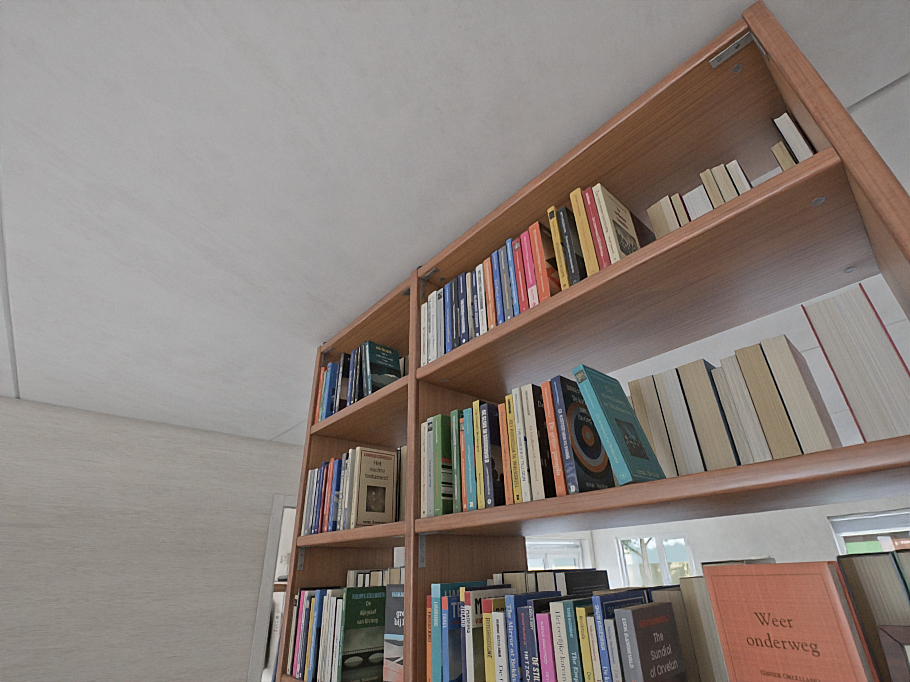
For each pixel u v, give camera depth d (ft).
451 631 2.324
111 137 2.559
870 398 1.690
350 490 3.561
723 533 22.369
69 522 6.212
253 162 2.768
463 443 2.674
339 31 2.097
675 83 2.210
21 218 3.110
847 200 1.697
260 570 7.672
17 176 2.775
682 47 2.198
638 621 1.647
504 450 2.400
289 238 3.418
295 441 8.727
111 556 6.388
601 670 1.668
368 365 3.934
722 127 2.444
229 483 7.872
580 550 27.472
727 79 2.191
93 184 2.867
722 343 5.292
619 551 26.443
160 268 3.697
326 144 2.670
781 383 1.971
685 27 2.111
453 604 2.396
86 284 3.862
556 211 2.668
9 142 2.548
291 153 2.719
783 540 20.371
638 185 2.822
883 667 1.431
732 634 1.603
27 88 2.263
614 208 2.447
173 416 7.187
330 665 3.032
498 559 3.093
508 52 2.211
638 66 2.285
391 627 2.930
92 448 6.721
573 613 1.817
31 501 6.017
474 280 3.080
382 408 3.772
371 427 4.264
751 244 1.933
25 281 3.788
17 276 3.719
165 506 7.088
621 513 1.986
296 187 2.964
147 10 1.972
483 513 2.331
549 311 2.412
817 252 1.992
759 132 2.474
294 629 3.555
